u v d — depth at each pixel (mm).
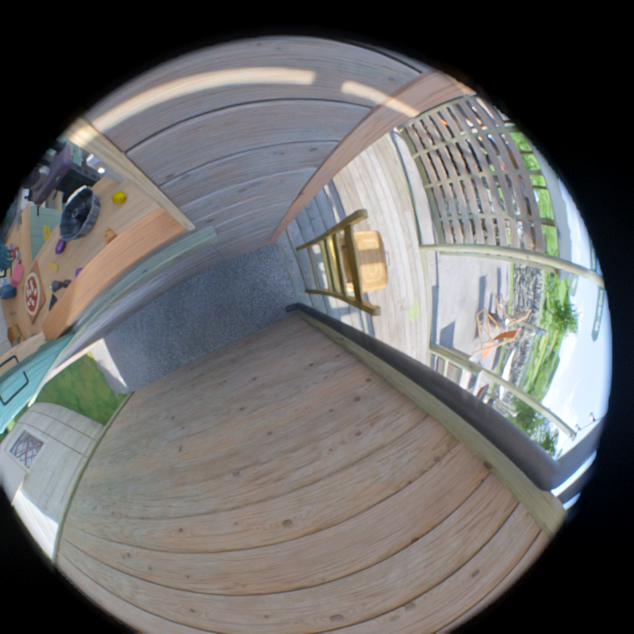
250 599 145
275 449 528
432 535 174
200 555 247
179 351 1574
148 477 519
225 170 223
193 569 208
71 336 412
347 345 862
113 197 333
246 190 343
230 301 1533
